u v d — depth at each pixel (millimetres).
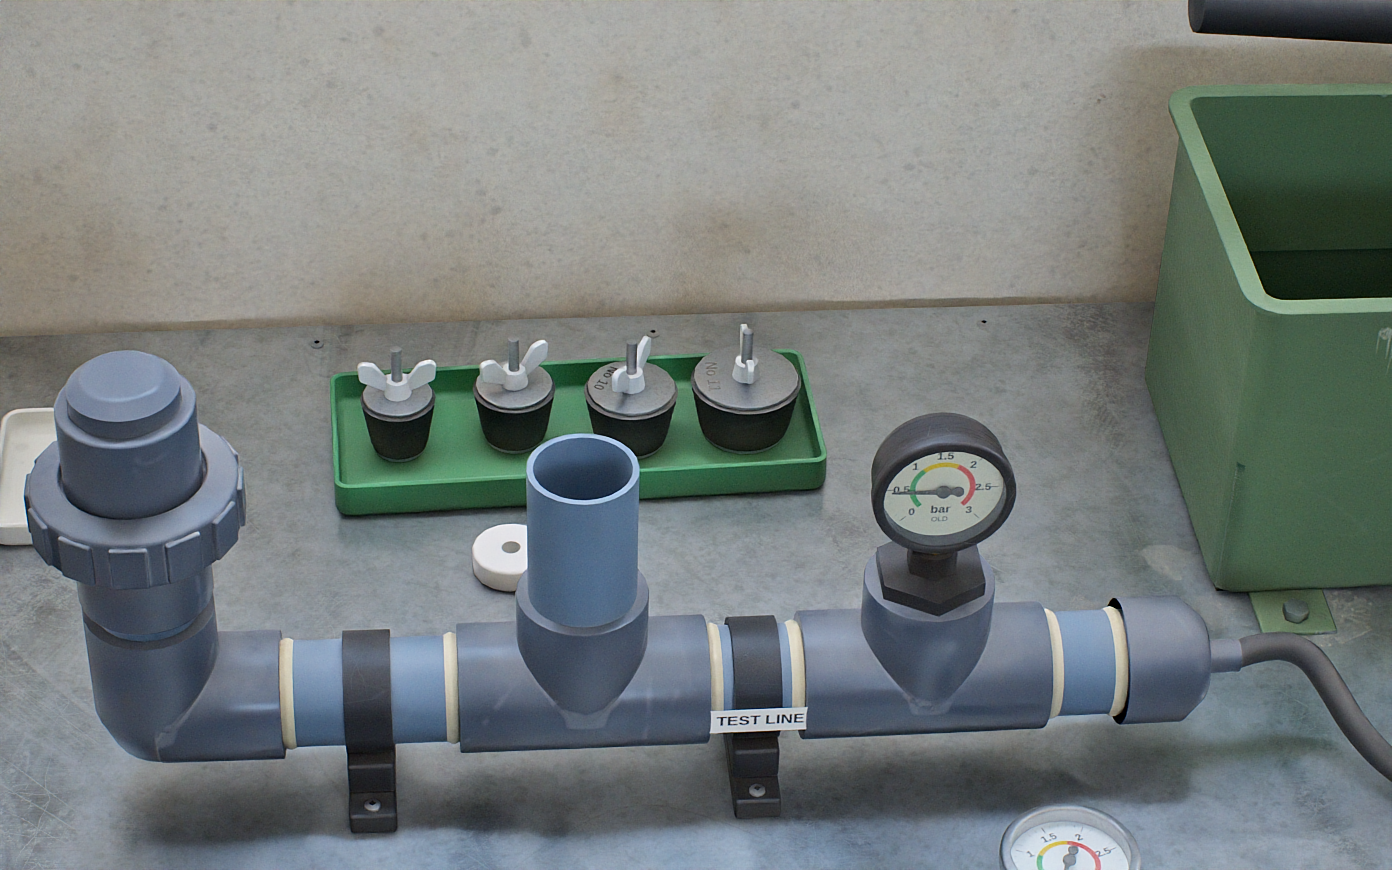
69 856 1386
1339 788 1444
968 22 1650
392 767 1400
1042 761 1455
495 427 1611
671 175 1696
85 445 1271
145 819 1406
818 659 1398
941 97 1679
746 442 1621
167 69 1623
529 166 1684
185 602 1334
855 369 1698
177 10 1601
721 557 1568
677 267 1736
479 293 1735
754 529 1586
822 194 1713
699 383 1618
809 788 1437
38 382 1668
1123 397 1685
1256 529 1523
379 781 1404
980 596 1385
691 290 1747
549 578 1350
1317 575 1546
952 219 1732
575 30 1632
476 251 1716
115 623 1332
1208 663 1421
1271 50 1678
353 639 1395
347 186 1681
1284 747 1466
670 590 1546
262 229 1694
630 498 1331
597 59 1645
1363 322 1446
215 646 1374
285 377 1678
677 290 1746
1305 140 1604
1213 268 1526
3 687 1474
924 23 1648
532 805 1423
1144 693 1413
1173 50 1673
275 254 1705
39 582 1536
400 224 1700
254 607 1527
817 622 1410
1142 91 1688
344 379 1648
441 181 1685
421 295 1732
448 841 1402
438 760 1444
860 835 1413
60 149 1648
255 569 1550
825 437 1649
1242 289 1443
